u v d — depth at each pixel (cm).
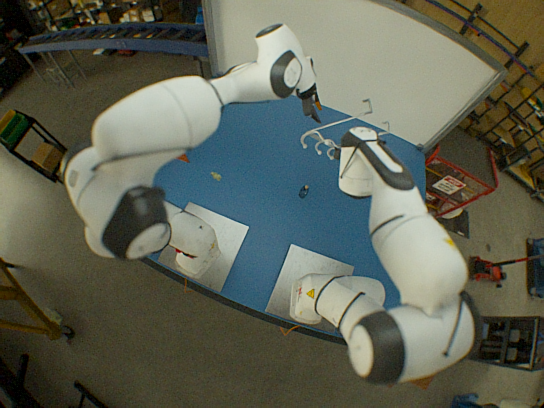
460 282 18.2
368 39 82.1
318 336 76.7
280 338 146.9
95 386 104.7
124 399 105.7
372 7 67.5
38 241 151.0
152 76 263.5
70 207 172.5
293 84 40.3
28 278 132.2
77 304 135.0
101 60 287.0
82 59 292.7
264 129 118.6
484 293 166.5
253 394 124.4
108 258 158.2
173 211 54.5
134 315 141.4
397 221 27.3
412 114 107.7
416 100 98.7
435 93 88.9
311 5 77.3
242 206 98.2
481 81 68.4
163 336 137.8
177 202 96.2
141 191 22.5
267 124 120.4
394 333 18.7
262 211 98.0
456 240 193.2
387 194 30.6
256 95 42.7
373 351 18.3
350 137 44.1
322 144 117.5
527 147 225.2
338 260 91.0
